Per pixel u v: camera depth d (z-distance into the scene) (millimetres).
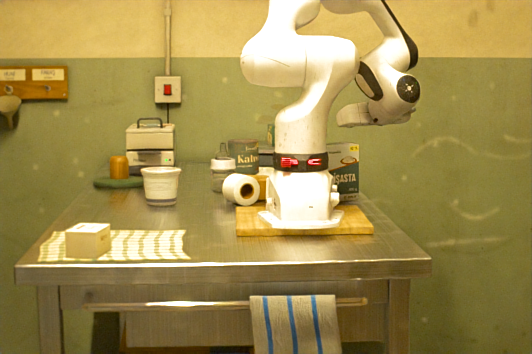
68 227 2039
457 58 3400
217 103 3294
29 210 3225
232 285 1754
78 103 3229
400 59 2487
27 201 3223
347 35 3342
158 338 1782
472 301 3459
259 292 1761
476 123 3423
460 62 3403
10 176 3210
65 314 3262
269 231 1974
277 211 2024
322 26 3329
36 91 3186
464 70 3406
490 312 3471
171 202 2357
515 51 3428
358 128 3366
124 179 2687
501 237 3460
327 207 2005
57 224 2072
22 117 3205
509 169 3450
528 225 3472
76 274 1682
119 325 3290
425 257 1772
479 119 3424
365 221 2057
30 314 3245
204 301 1672
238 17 3287
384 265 1758
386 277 1760
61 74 3194
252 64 2032
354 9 2396
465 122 3417
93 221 2117
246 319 1803
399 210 3403
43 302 1706
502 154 3443
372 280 1789
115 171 2688
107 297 1723
